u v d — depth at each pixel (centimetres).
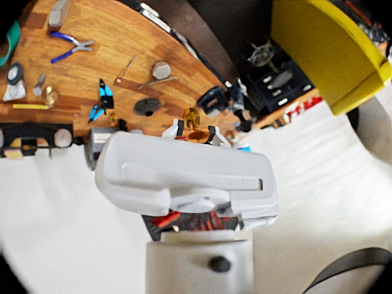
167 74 40.4
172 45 32.4
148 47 29.7
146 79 41.5
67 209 37.3
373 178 67.7
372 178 69.5
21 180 20.1
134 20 19.9
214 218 114.5
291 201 169.2
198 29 94.1
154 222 70.1
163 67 36.7
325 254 71.8
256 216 11.8
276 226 160.3
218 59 143.7
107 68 29.2
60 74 19.9
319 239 95.2
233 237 8.5
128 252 50.4
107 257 40.3
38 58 10.3
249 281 5.2
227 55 140.7
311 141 183.4
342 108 70.8
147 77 40.8
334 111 84.2
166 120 76.5
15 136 13.8
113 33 20.3
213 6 71.3
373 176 68.9
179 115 77.3
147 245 7.3
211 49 124.5
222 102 63.9
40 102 20.6
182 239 7.4
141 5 28.7
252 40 121.9
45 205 28.1
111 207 57.3
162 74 39.5
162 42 30.0
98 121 48.2
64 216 34.4
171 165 11.7
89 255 34.0
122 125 54.2
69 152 48.9
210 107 67.5
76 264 25.8
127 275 41.3
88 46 19.3
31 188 24.3
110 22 17.1
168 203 9.5
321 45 56.5
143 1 50.9
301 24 59.6
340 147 139.6
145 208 9.5
